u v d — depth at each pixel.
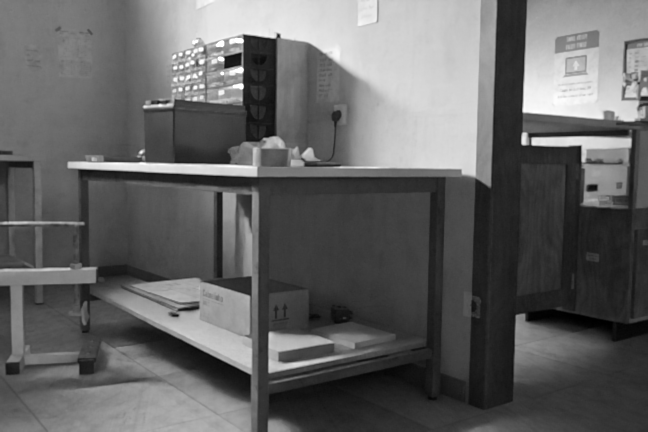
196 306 2.656
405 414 2.093
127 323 3.211
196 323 2.432
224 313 2.346
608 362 2.679
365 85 2.551
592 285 3.068
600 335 3.108
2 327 3.102
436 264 2.177
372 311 2.566
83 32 4.301
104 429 1.944
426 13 2.286
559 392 2.316
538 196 2.946
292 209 2.973
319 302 2.837
